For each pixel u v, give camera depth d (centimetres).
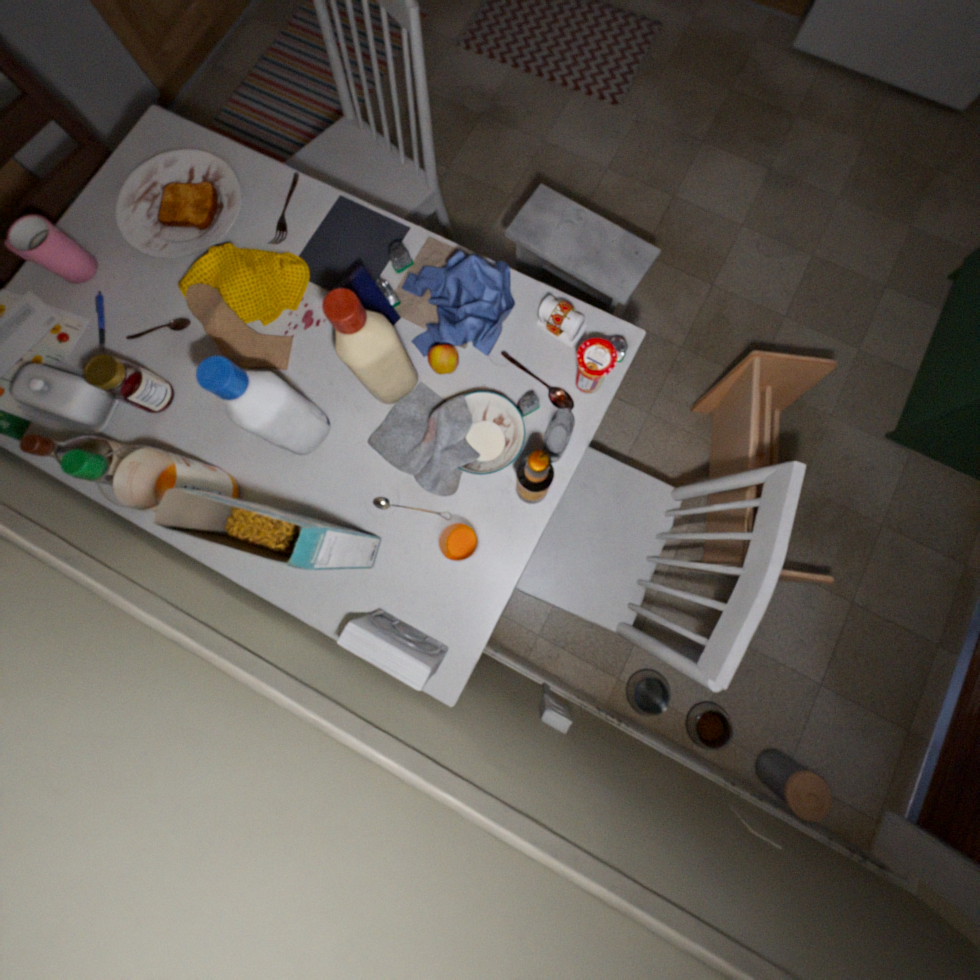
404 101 188.6
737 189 178.0
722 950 49.4
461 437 78.3
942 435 143.6
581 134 184.1
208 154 93.0
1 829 26.6
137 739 38.0
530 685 124.7
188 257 91.1
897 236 173.0
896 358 163.8
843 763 139.5
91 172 105.6
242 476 82.4
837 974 59.9
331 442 83.3
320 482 82.0
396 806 46.8
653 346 166.3
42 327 88.6
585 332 86.6
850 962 65.0
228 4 191.1
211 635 58.2
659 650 81.6
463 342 80.0
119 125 170.9
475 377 85.2
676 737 141.7
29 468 86.8
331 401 84.8
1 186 151.3
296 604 78.0
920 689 143.1
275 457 83.0
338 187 128.1
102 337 87.2
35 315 89.1
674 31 193.0
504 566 78.6
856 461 157.0
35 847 26.6
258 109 188.4
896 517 153.2
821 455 157.6
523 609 149.7
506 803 58.5
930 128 181.8
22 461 88.5
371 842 40.3
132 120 173.8
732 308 168.6
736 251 173.0
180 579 73.4
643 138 183.2
